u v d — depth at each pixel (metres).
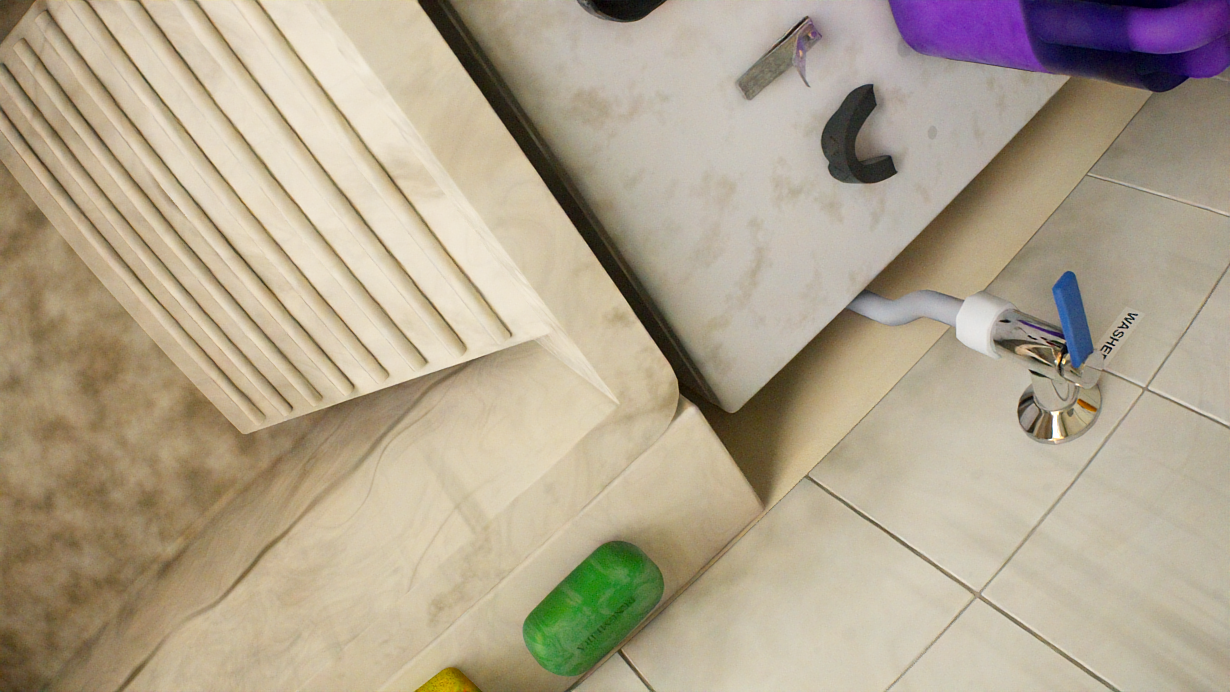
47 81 0.448
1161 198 0.559
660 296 0.526
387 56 0.386
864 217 0.577
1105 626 0.386
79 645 0.625
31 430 0.568
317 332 0.553
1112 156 0.617
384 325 0.527
